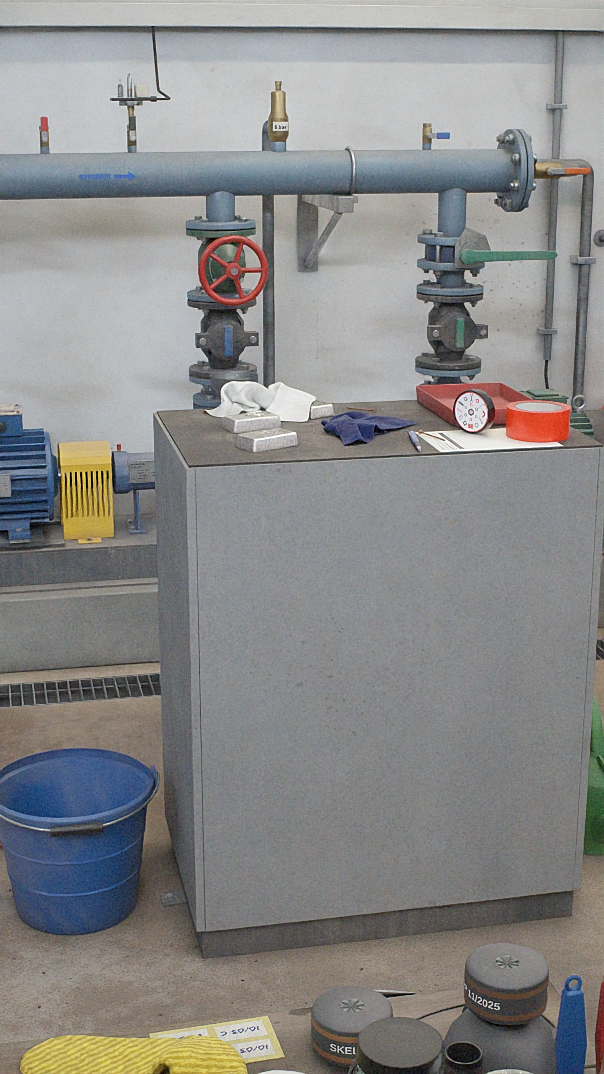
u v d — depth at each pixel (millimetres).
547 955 2593
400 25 4165
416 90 4285
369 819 2564
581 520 2489
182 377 4379
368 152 3903
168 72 4132
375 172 3888
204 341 3880
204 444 2470
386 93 4270
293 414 2668
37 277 4214
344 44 4207
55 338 4272
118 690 3868
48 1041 1486
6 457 3863
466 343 4034
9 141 4097
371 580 2442
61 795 2834
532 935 2656
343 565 2424
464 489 2431
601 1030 1222
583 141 4426
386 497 2407
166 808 2928
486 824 2614
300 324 4407
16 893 2682
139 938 2650
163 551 2703
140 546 3942
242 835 2523
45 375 4296
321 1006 1464
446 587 2472
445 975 2536
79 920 2645
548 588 2511
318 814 2541
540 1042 1424
